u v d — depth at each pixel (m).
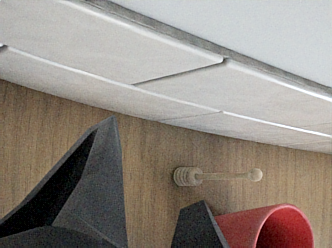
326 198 0.653
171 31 0.243
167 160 0.457
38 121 0.361
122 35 0.234
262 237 0.481
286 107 0.374
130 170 0.419
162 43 0.242
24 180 0.331
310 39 0.258
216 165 0.507
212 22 0.238
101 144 0.112
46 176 0.110
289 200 0.587
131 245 0.390
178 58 0.265
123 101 0.376
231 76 0.293
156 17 0.234
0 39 0.249
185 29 0.248
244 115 0.407
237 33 0.252
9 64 0.297
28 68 0.302
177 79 0.304
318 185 0.646
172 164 0.461
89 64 0.284
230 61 0.274
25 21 0.221
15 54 0.274
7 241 0.051
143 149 0.439
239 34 0.253
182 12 0.228
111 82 0.322
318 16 0.229
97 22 0.219
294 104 0.363
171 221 0.436
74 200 0.081
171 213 0.439
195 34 0.255
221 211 0.492
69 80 0.324
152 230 0.415
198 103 0.368
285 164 0.601
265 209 0.423
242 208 0.518
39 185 0.105
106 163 0.104
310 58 0.288
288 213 0.452
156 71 0.290
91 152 0.110
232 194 0.513
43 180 0.108
